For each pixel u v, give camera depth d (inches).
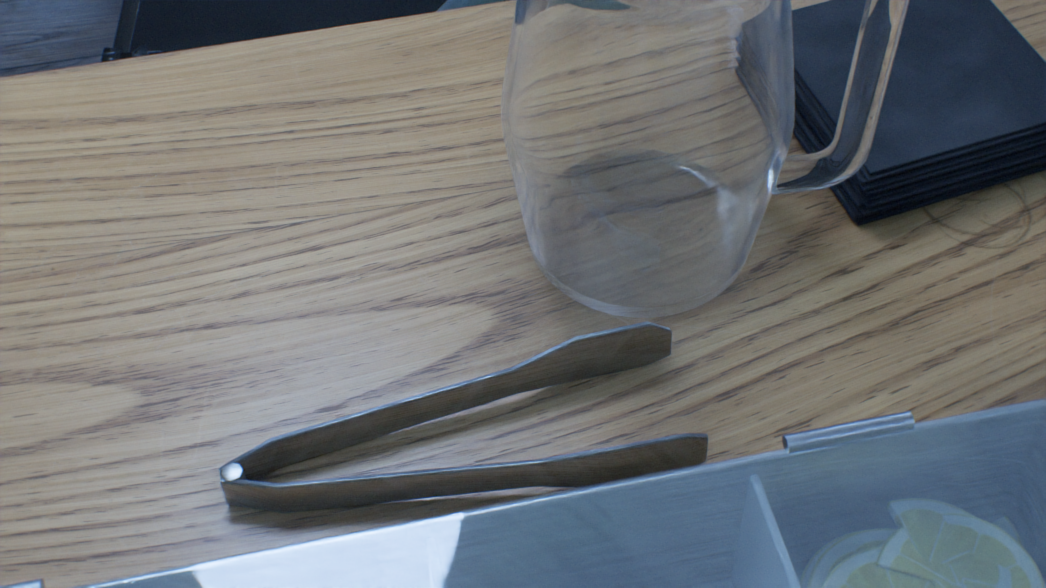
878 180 23.48
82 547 20.52
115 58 54.05
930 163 23.52
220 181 25.00
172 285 23.54
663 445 20.38
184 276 23.66
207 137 25.69
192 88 26.50
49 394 22.21
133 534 20.64
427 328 22.90
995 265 23.54
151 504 20.95
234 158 25.35
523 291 23.35
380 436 21.63
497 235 24.12
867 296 23.18
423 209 24.52
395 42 27.21
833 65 24.84
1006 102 24.20
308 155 25.37
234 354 22.64
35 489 21.14
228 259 23.88
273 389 22.20
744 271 23.54
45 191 24.92
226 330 22.94
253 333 22.90
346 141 25.57
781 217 24.27
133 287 23.53
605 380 22.21
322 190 24.83
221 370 22.45
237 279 23.60
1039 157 24.31
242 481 20.46
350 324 22.98
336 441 21.28
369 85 26.47
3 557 20.44
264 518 20.77
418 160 25.25
